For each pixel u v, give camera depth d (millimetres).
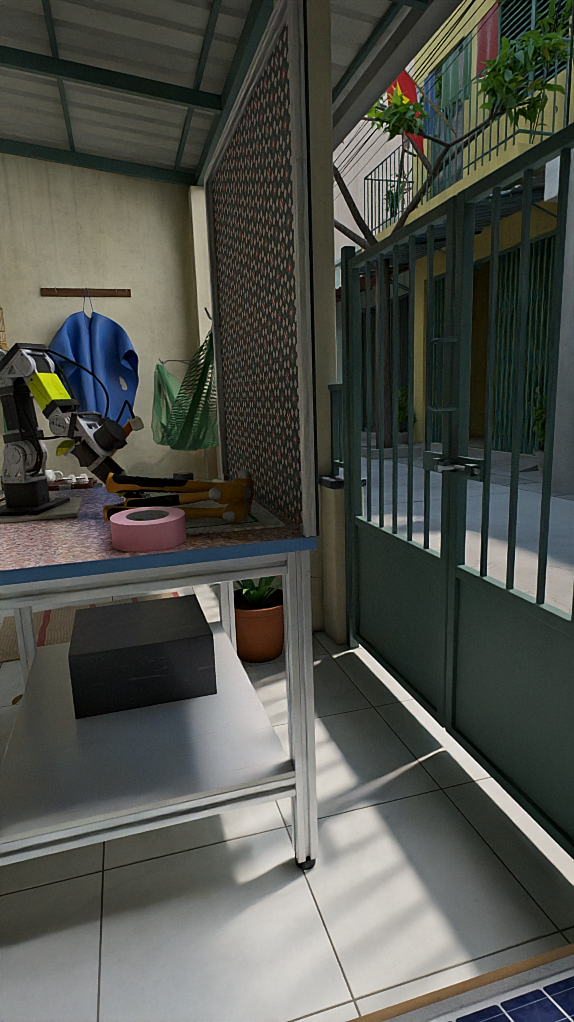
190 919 1078
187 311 4647
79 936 1052
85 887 1157
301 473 1029
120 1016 912
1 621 2603
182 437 2925
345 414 2033
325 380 2173
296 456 1113
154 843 1266
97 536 1100
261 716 1327
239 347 1501
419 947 1008
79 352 4341
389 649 1890
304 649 1089
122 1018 909
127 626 1471
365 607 2058
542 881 1133
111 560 943
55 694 1462
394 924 1053
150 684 1380
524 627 1216
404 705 1786
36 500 1332
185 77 3153
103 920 1082
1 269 4235
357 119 3257
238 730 1275
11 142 3975
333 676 1986
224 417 1784
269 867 1190
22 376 1257
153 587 982
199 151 4043
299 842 1163
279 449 1224
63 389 1308
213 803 1102
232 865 1199
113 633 1430
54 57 2970
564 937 1017
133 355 4448
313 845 1175
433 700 1631
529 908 1075
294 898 1115
